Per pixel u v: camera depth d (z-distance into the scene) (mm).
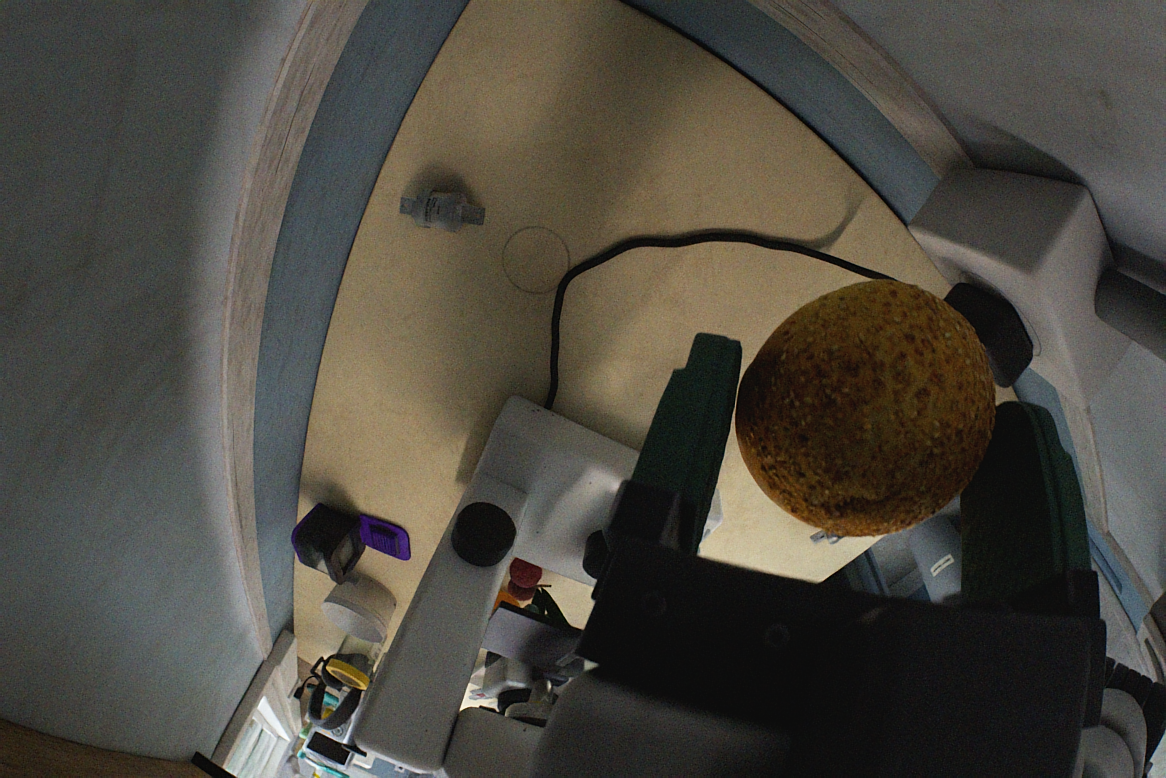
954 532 1318
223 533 312
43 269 60
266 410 313
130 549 167
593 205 271
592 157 254
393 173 272
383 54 180
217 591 332
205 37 74
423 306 327
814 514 95
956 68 71
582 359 333
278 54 115
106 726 124
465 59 223
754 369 100
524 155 258
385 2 145
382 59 183
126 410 139
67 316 81
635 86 224
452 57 223
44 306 67
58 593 94
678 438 77
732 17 149
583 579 407
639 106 232
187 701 293
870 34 91
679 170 251
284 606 657
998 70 55
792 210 251
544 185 268
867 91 124
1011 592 52
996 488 69
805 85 173
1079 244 62
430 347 346
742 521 400
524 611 258
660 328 311
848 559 414
